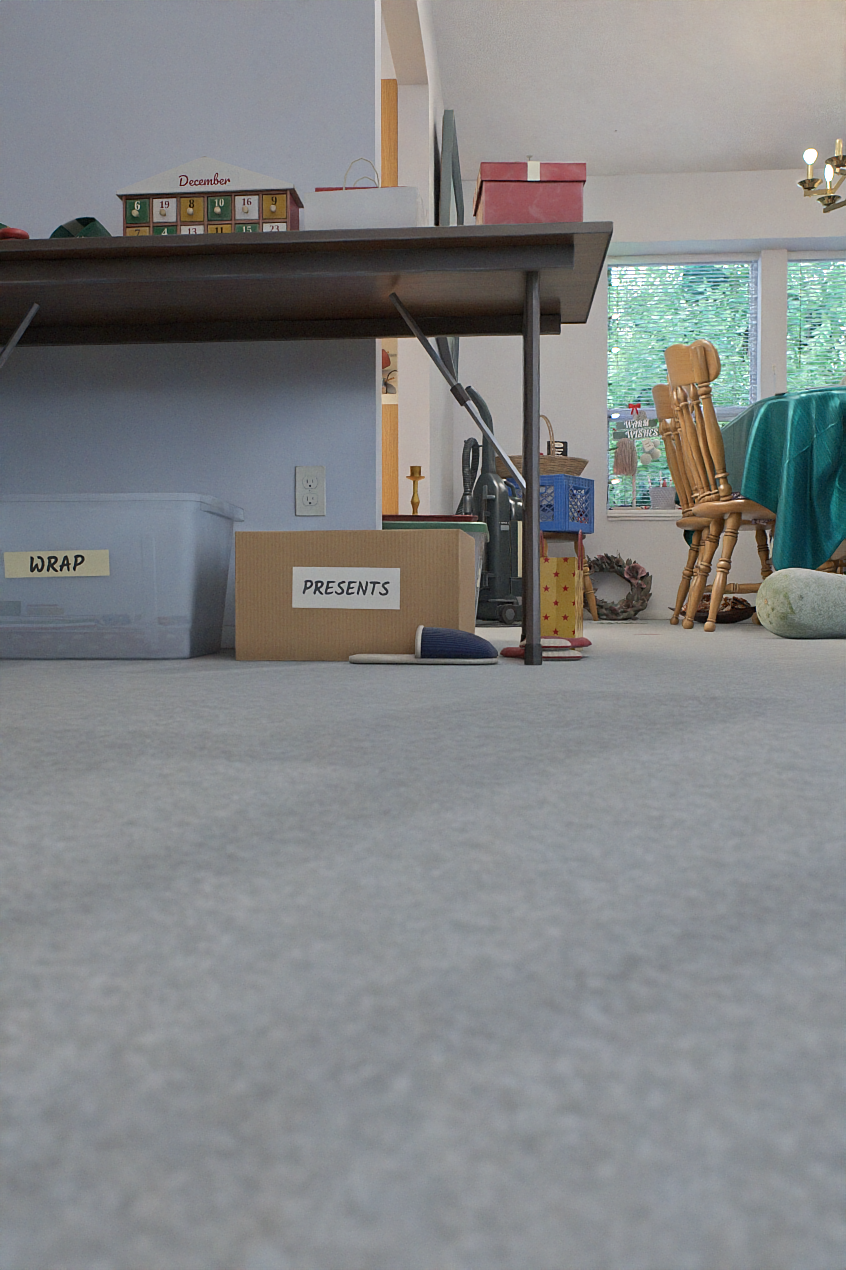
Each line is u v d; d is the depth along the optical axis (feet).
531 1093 0.827
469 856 1.593
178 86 8.266
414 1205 0.674
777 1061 0.883
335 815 1.898
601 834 1.740
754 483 11.636
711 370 12.280
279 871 1.507
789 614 10.026
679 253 20.601
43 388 8.428
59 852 1.622
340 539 6.653
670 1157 0.731
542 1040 0.927
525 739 2.924
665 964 1.119
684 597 16.038
